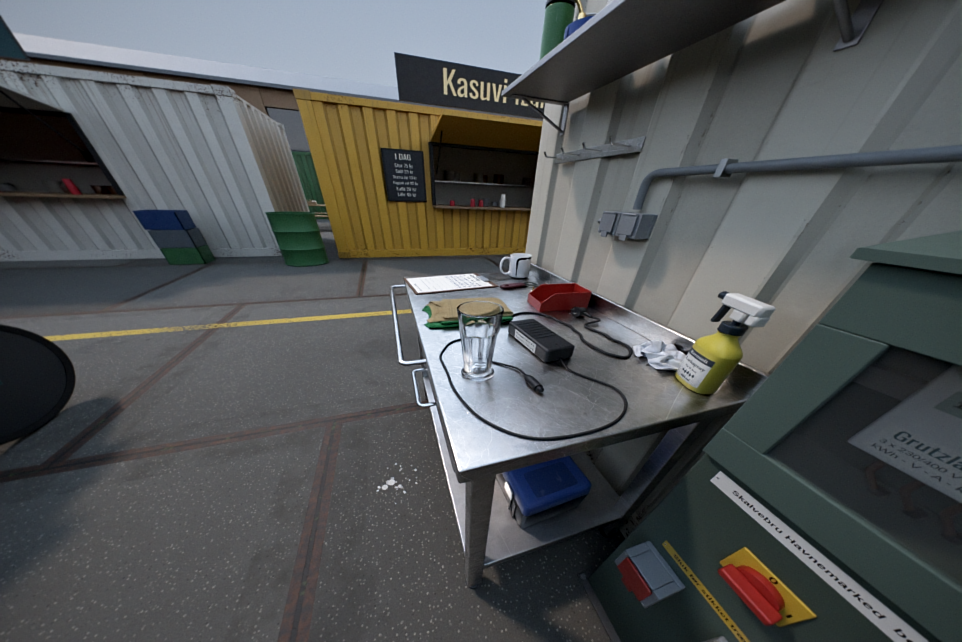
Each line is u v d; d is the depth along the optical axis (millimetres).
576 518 839
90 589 791
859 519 279
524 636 738
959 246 229
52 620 733
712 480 427
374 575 844
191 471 1126
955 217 331
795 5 424
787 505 331
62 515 962
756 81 479
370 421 1406
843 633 312
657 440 780
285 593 799
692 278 622
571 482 781
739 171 488
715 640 444
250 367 1786
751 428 354
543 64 648
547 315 829
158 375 1678
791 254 462
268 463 1172
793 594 349
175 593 790
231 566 851
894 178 366
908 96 343
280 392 1580
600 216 872
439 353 620
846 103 382
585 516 846
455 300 890
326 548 902
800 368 301
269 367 1794
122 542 897
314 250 4104
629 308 813
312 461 1188
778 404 324
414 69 3632
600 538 959
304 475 1129
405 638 727
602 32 515
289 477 1119
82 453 1182
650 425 446
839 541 293
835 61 385
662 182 646
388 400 1552
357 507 1023
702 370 501
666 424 461
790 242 457
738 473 377
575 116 909
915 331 230
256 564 857
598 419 451
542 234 1187
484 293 1010
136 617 744
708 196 577
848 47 373
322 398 1547
